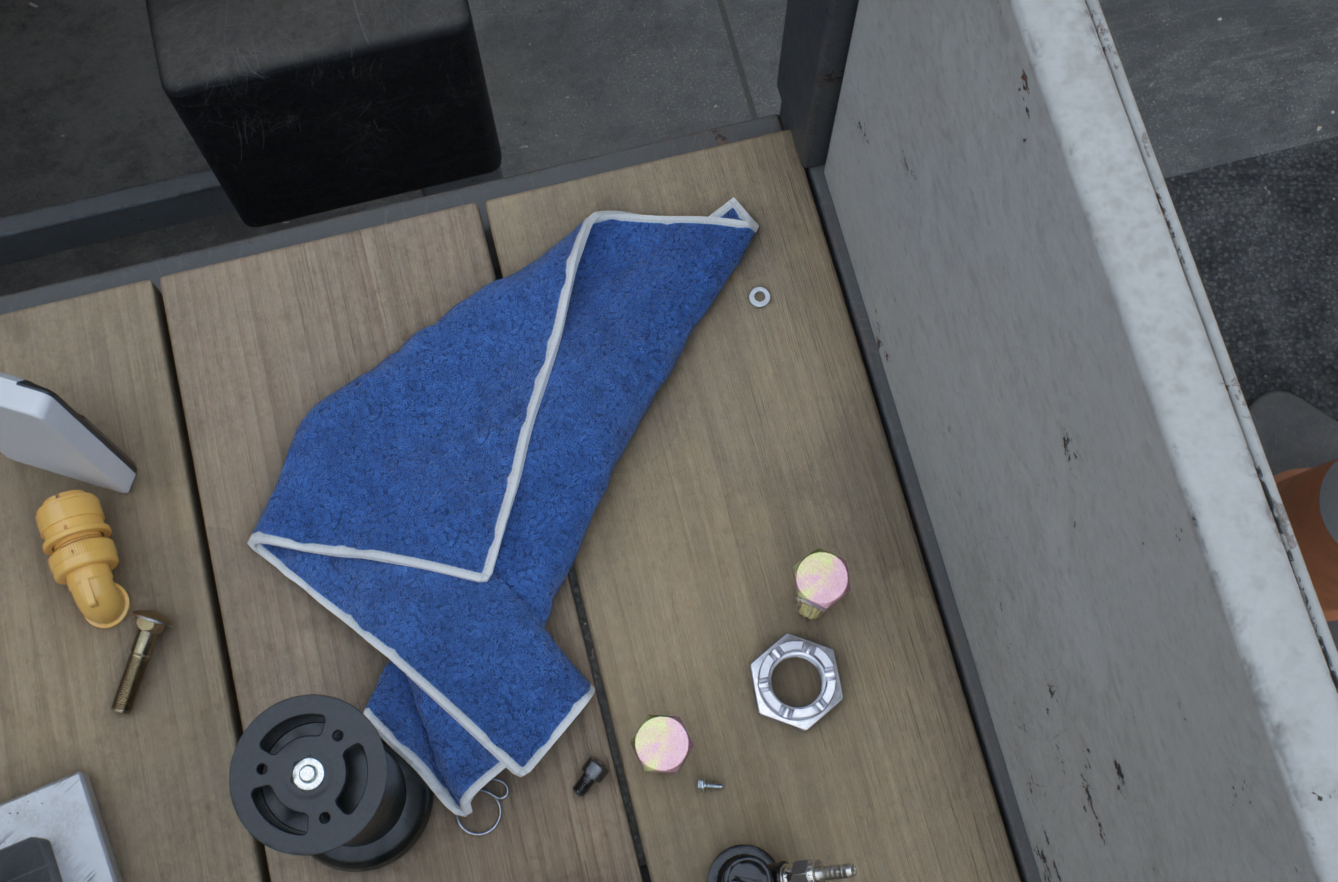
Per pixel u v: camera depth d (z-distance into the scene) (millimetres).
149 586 944
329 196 1384
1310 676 535
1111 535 638
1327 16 2039
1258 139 1993
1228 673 552
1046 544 729
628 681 933
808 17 892
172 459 965
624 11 2033
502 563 929
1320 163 1985
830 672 924
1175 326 567
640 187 1015
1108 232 576
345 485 937
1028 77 604
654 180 1016
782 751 923
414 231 1005
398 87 1247
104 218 1578
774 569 951
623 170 1018
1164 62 2020
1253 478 553
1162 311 568
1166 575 588
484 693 901
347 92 1235
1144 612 621
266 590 944
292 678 930
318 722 799
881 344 966
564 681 910
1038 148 612
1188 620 577
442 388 964
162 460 964
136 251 1942
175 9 1190
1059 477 686
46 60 2009
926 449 917
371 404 955
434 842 907
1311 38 2030
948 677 935
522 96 2001
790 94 993
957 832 911
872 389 992
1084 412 634
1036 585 761
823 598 871
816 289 998
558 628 939
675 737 851
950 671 936
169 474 962
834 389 981
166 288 994
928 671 935
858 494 963
